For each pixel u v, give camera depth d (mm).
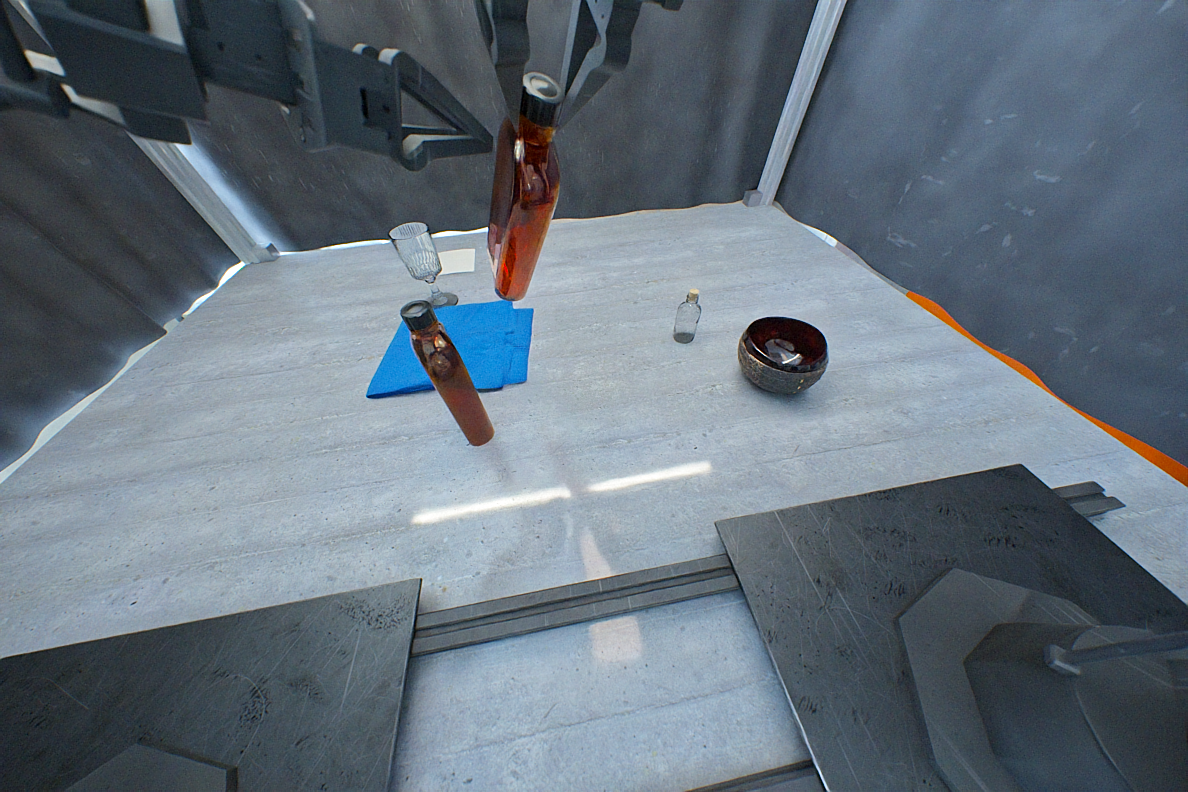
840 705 251
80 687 277
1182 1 359
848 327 598
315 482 435
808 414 474
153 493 435
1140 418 418
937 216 597
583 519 388
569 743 268
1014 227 512
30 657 293
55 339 530
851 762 232
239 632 298
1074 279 451
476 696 289
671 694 284
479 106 753
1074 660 198
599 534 376
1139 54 389
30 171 531
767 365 448
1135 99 395
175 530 400
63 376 537
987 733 232
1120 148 404
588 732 271
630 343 595
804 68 765
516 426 482
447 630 302
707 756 260
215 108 687
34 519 417
